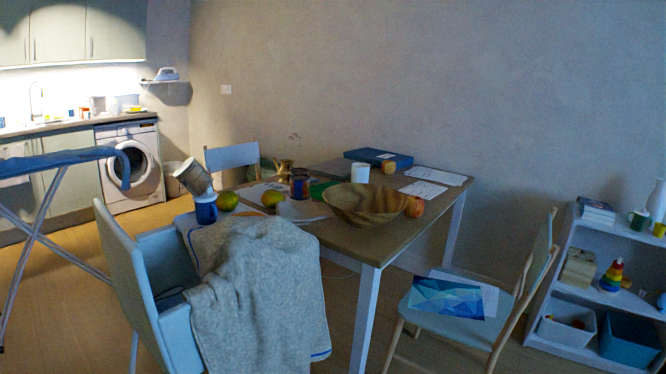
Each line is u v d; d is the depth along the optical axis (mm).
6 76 1702
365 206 1086
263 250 696
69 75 2188
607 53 1074
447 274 1212
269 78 2442
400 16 1681
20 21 1512
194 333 562
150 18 2685
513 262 1579
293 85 2300
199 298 560
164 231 811
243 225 782
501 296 1058
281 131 2480
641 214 935
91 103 2299
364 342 916
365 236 910
